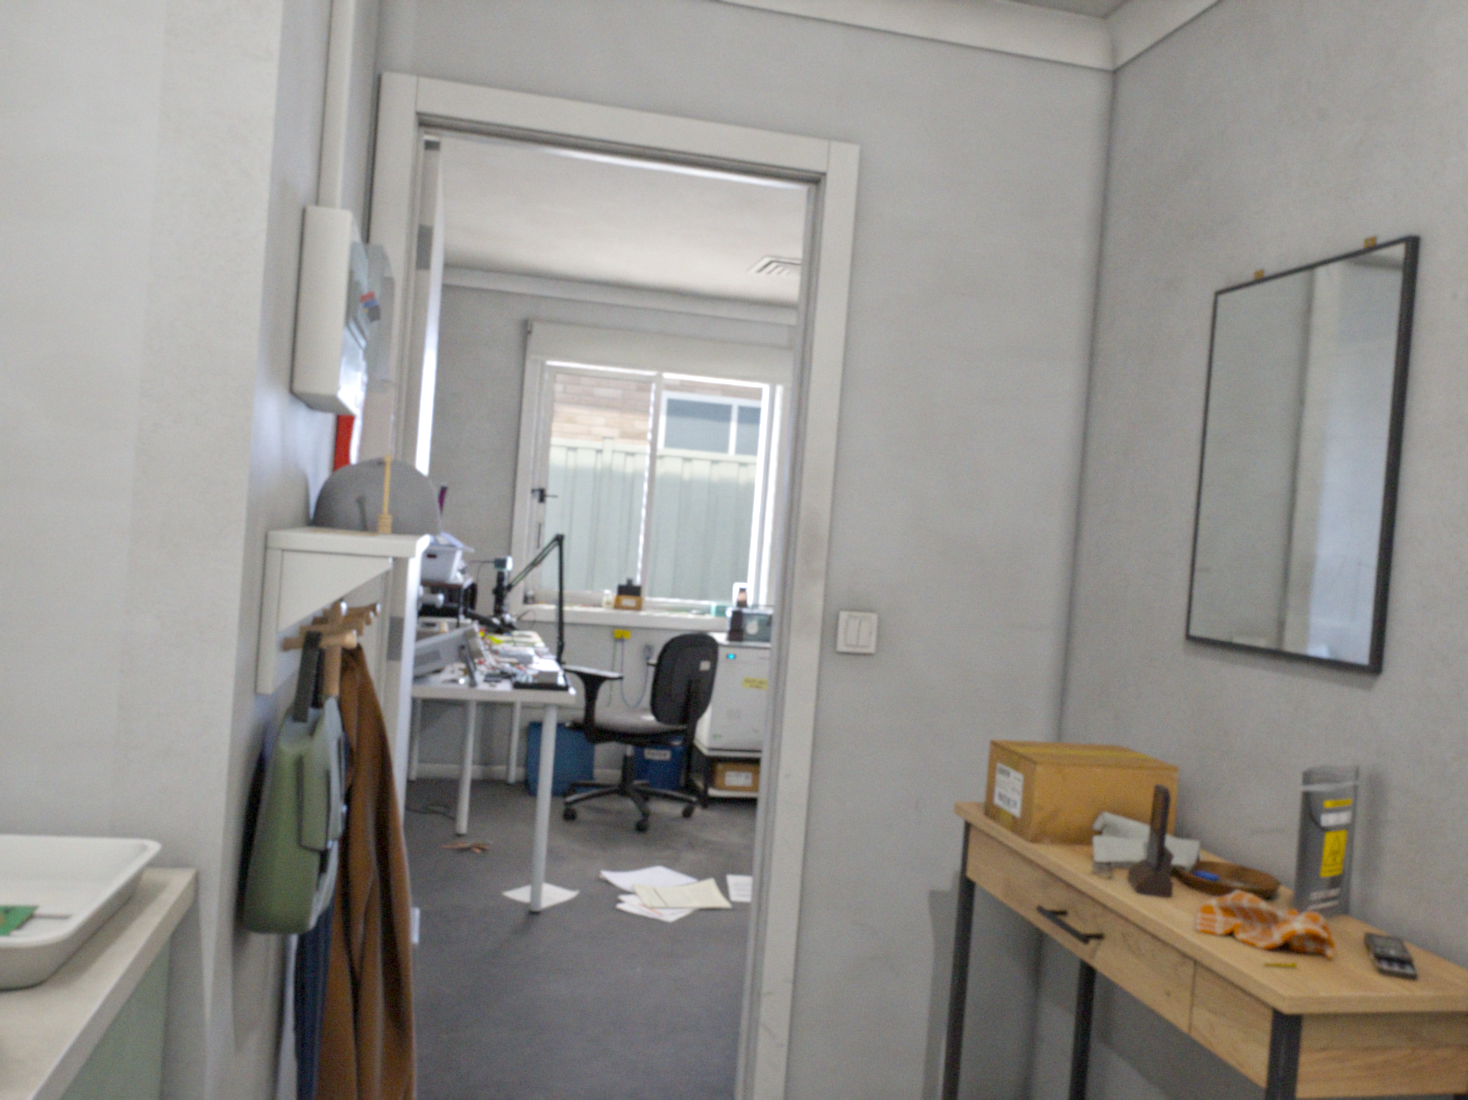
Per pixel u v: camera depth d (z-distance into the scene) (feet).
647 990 10.906
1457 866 5.232
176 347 4.001
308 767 4.444
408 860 14.338
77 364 3.937
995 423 8.499
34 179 3.891
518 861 14.655
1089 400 8.602
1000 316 8.480
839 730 8.322
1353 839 5.776
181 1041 4.078
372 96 7.457
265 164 4.042
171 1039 4.071
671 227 15.023
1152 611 7.640
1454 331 5.461
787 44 8.078
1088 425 8.590
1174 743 7.309
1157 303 7.841
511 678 13.378
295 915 4.429
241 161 4.026
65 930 3.013
